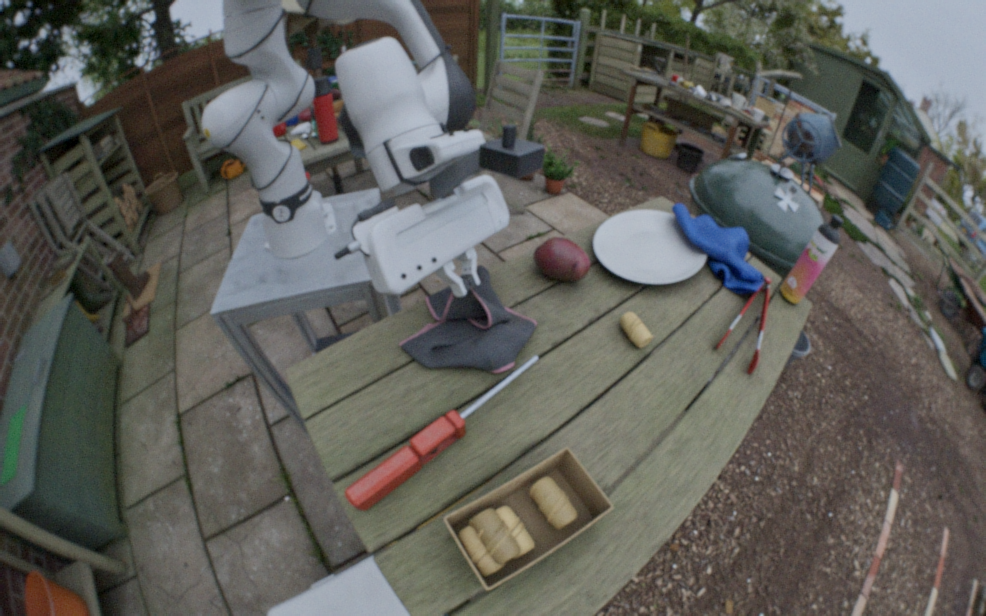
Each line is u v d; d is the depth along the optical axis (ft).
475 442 1.273
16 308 1.933
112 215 5.033
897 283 7.514
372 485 1.025
